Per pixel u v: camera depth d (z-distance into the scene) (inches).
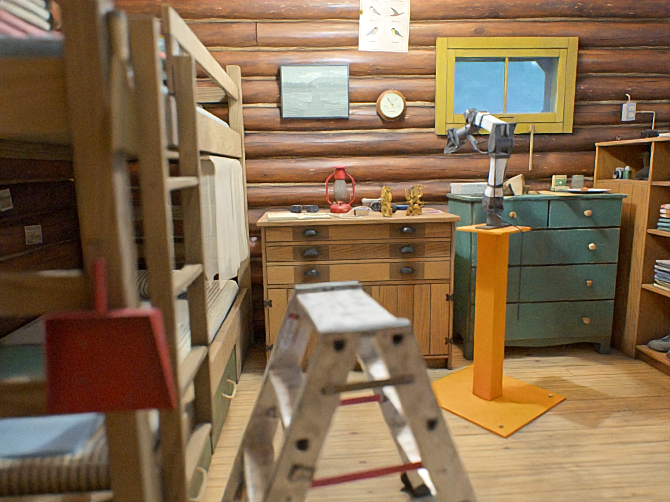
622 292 109.92
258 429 56.39
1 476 42.68
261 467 52.16
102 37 34.50
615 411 84.53
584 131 119.41
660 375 98.50
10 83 35.10
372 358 57.78
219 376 76.40
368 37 111.75
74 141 35.38
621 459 70.77
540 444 74.97
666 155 99.17
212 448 72.92
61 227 105.48
